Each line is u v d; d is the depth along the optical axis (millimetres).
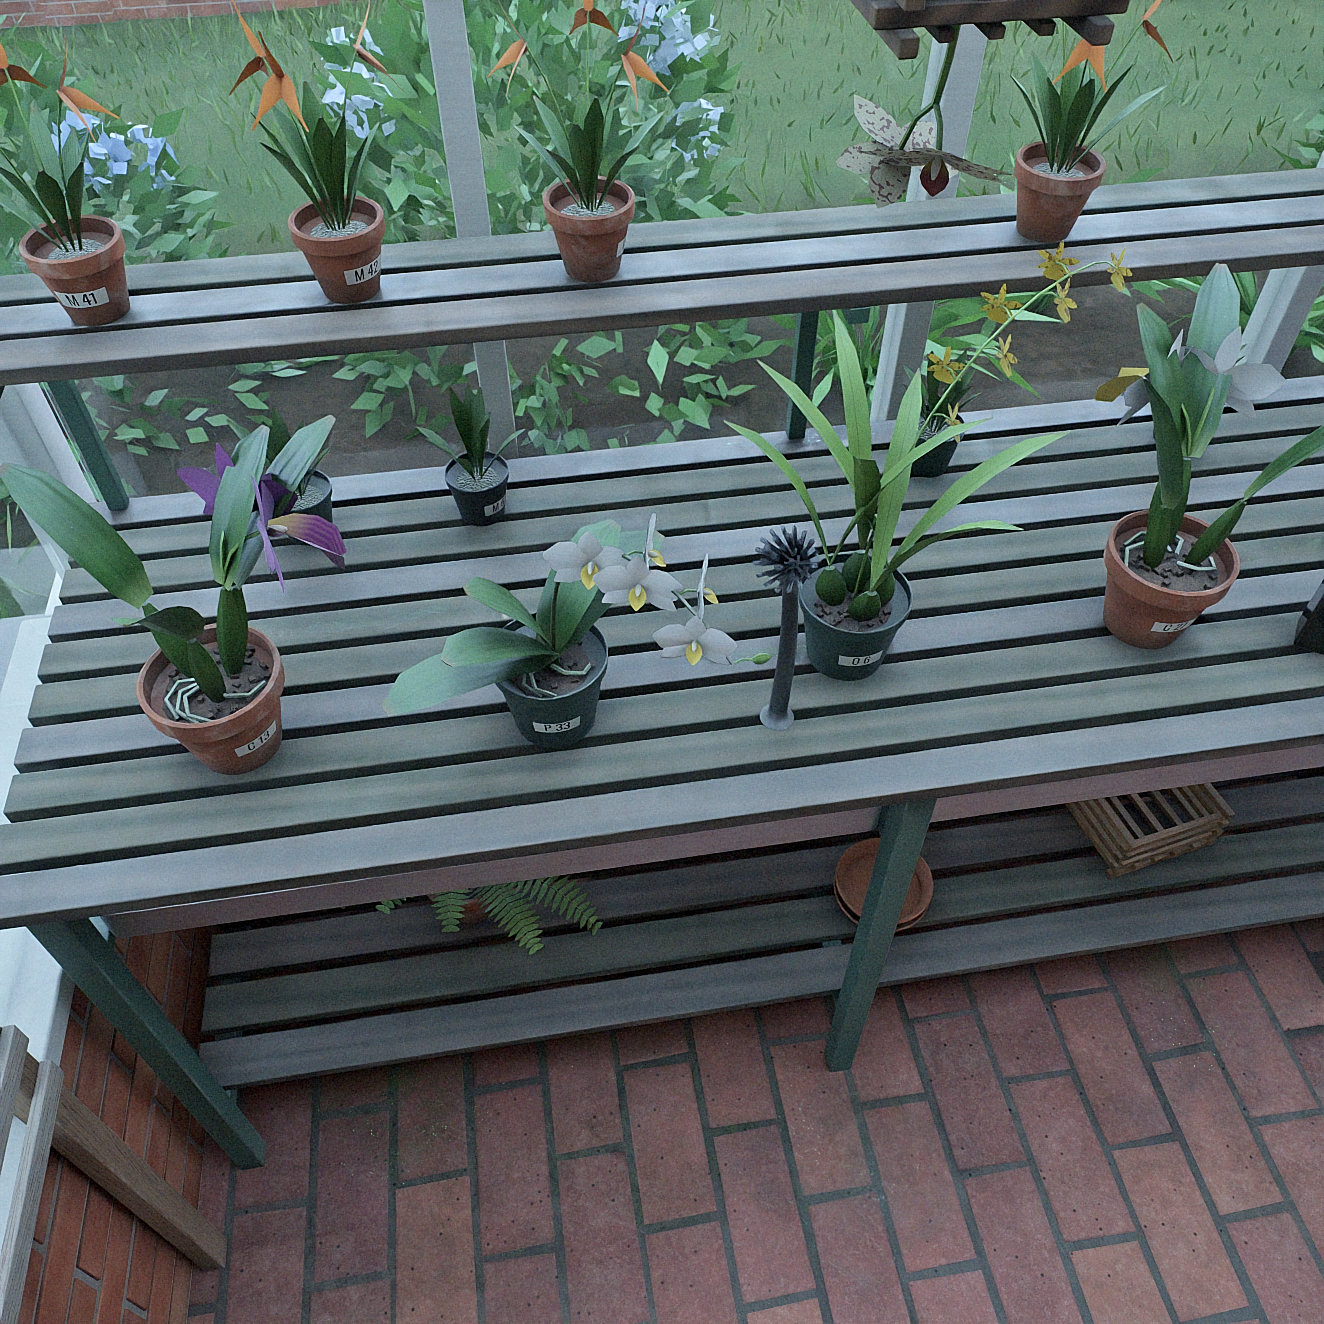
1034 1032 1832
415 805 1166
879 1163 1699
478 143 1254
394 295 1200
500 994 1876
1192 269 1252
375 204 1164
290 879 1111
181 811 1161
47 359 1122
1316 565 1413
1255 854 1820
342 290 1174
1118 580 1246
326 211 1182
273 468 1069
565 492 1493
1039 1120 1740
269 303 1190
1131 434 1574
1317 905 1759
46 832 1145
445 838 1140
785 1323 1559
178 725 1089
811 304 1206
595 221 1147
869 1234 1633
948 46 702
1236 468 1532
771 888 1780
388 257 1252
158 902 1104
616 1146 1716
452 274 1228
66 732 1229
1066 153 1214
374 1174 1689
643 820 1154
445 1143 1718
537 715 1157
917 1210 1654
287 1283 1592
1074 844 1832
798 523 1452
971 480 1127
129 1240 1400
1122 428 1583
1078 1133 1727
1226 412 1624
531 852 1146
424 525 1457
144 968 1551
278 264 1242
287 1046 1612
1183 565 1248
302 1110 1750
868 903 1423
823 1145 1716
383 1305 1573
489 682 1087
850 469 1136
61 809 1171
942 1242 1626
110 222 1141
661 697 1261
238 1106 1756
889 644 1248
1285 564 1403
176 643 1116
